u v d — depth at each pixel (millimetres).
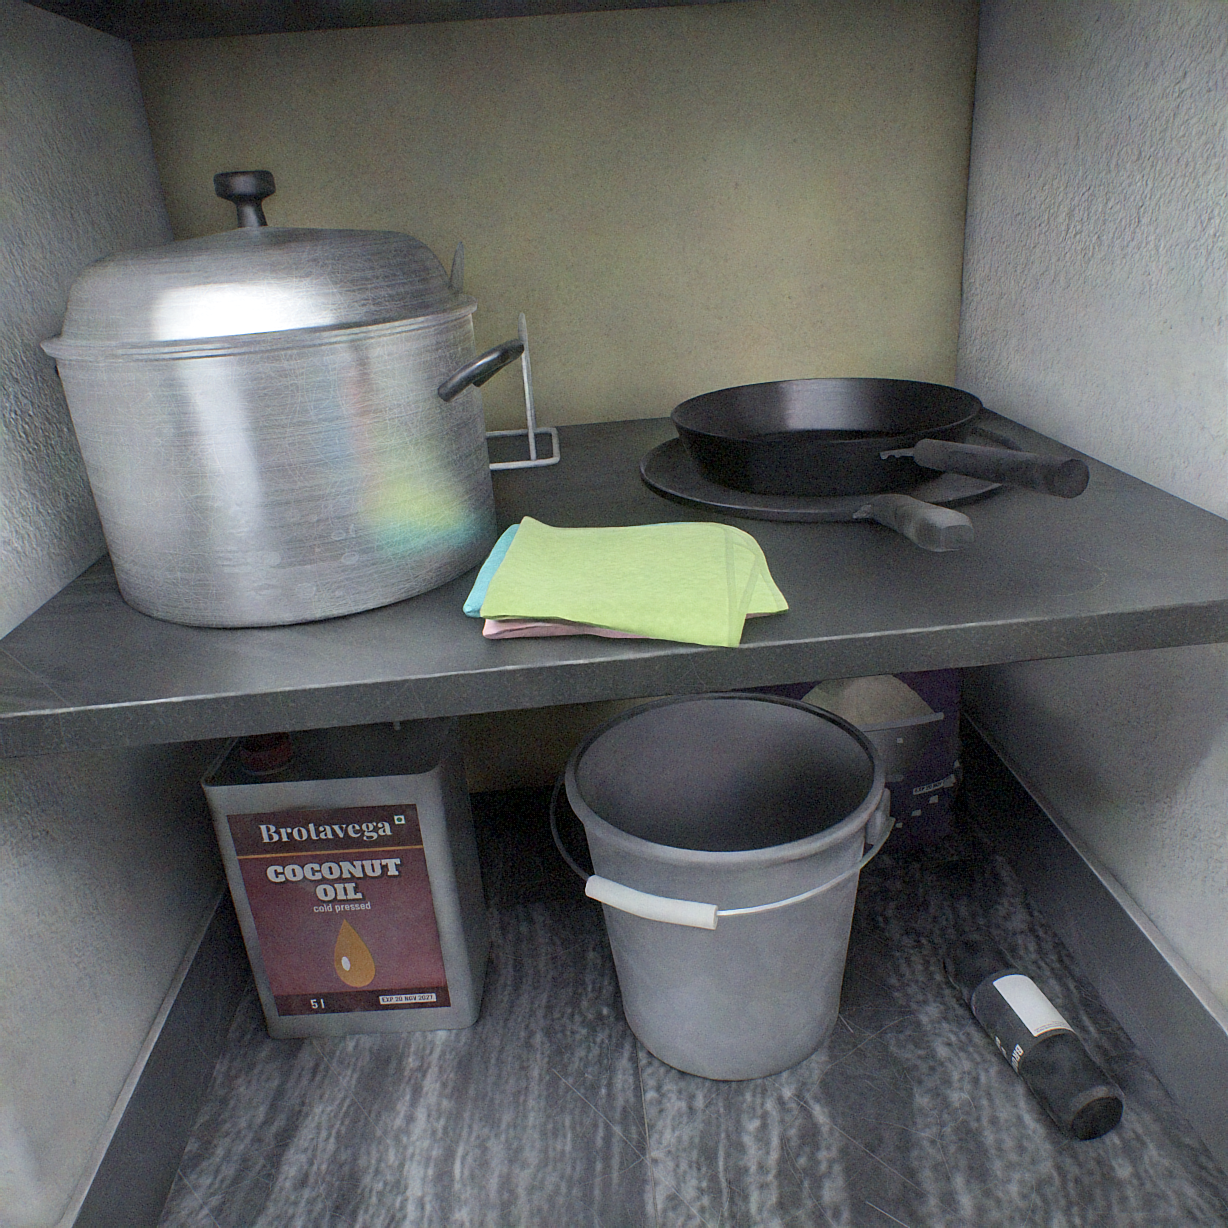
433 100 898
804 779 854
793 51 903
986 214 920
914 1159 700
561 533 640
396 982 819
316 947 805
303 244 535
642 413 1019
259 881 780
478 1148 732
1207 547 585
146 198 866
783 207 953
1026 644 517
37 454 643
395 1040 832
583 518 721
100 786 685
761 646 506
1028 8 812
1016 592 543
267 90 885
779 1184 689
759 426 882
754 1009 733
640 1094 766
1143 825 754
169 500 542
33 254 664
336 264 533
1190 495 660
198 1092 780
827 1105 745
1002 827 991
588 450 911
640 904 656
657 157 929
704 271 970
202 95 883
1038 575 563
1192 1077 702
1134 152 685
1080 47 741
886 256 977
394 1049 824
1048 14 782
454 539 610
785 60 906
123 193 819
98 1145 637
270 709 500
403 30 875
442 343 577
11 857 574
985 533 633
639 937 734
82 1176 617
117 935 691
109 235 784
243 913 793
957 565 586
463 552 620
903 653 514
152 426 526
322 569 560
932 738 974
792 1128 729
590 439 951
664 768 877
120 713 495
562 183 931
